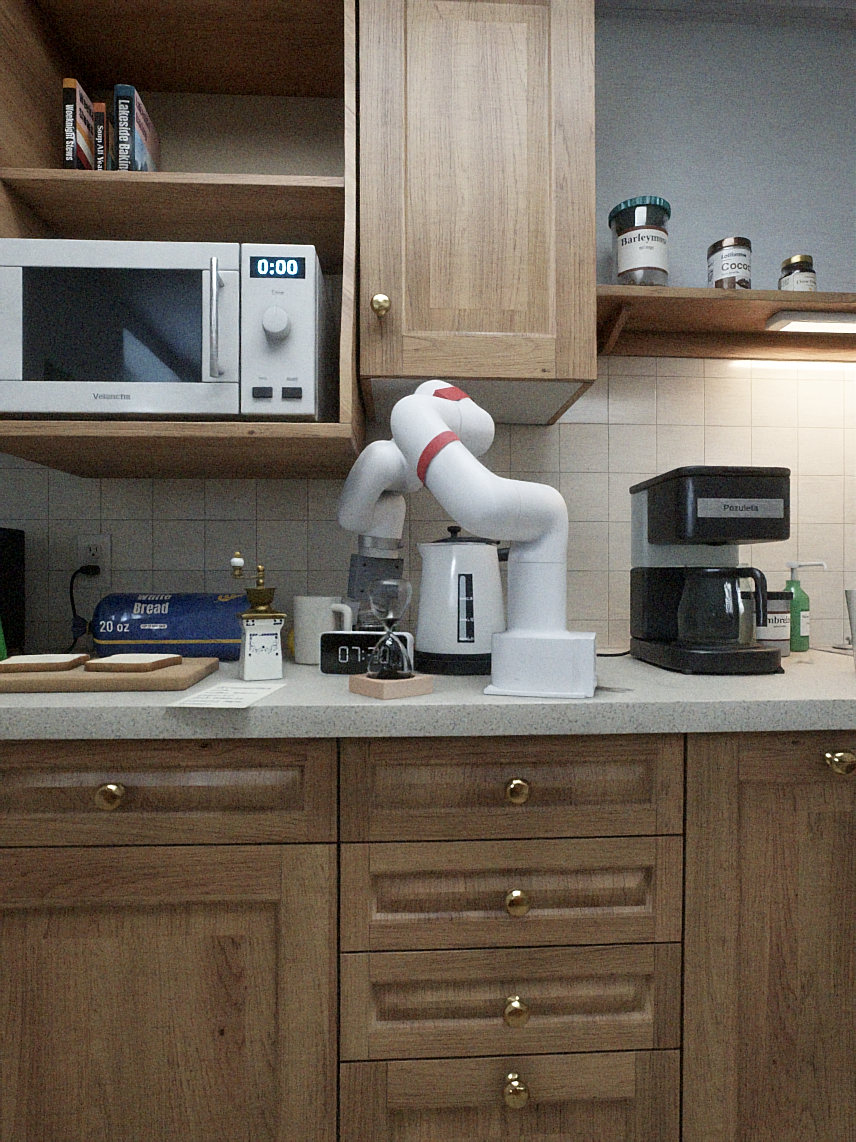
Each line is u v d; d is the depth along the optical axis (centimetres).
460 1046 83.5
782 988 85.6
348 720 78.7
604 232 142.7
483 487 80.4
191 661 103.7
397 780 83.2
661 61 143.1
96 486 137.1
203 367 98.4
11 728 76.8
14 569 125.2
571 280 108.9
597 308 129.6
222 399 98.6
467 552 105.1
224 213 115.6
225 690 87.9
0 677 86.3
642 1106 84.7
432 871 83.4
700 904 84.9
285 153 138.6
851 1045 86.1
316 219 117.6
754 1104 85.9
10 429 96.3
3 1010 81.0
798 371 144.0
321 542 139.3
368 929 82.9
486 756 83.5
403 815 83.1
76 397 97.6
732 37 143.9
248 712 78.1
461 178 108.1
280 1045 82.6
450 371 108.1
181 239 124.5
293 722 78.4
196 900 82.0
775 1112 85.7
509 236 108.5
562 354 108.9
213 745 81.9
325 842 83.3
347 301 101.9
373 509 111.8
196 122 137.7
